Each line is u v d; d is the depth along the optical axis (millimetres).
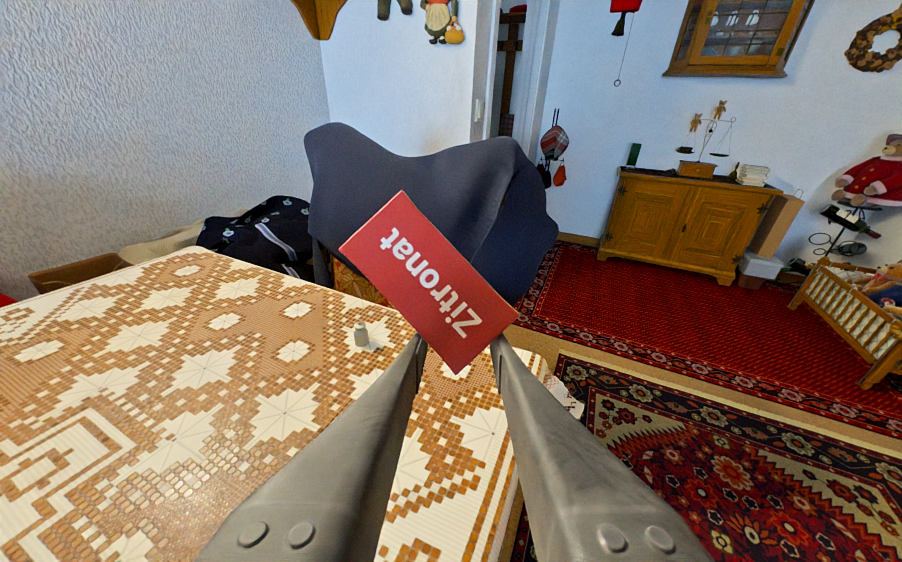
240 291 555
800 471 1080
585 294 2057
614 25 2166
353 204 715
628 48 2186
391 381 113
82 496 268
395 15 1229
